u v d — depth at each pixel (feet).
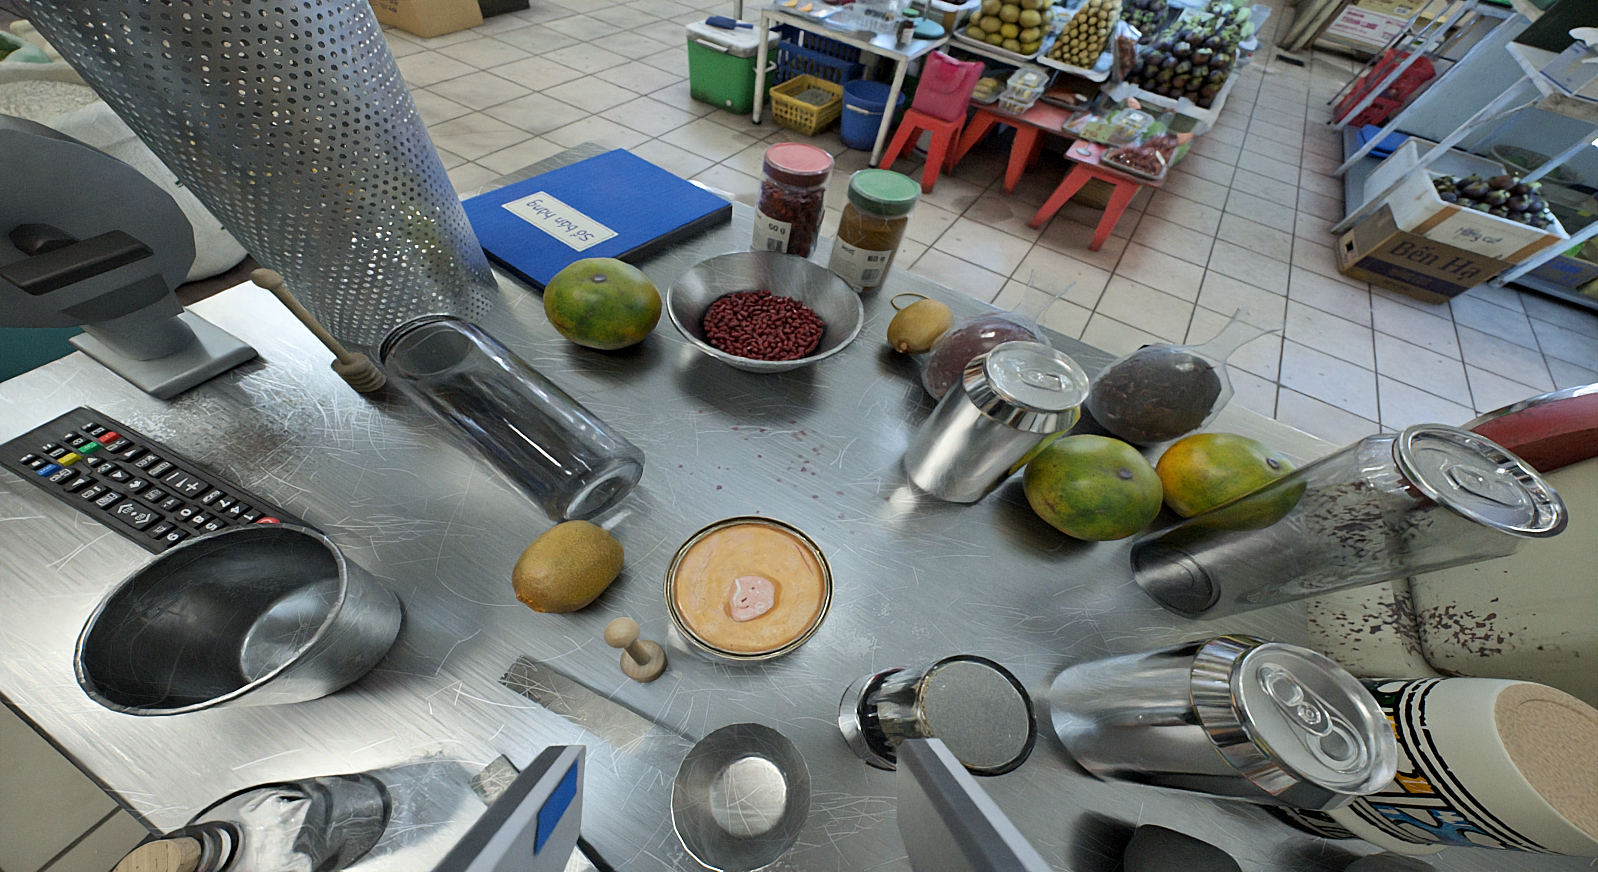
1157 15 7.760
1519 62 6.378
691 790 0.801
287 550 0.839
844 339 1.294
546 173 1.732
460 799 0.795
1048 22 6.594
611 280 1.237
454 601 0.960
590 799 0.814
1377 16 13.367
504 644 0.928
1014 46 6.641
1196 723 0.664
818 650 0.987
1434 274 6.822
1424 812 0.730
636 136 7.129
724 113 7.851
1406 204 6.696
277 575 0.879
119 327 0.832
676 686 0.922
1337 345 6.238
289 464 1.076
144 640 0.730
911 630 1.031
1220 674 0.672
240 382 1.176
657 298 1.317
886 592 1.071
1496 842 0.690
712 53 7.307
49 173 0.690
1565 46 6.679
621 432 1.221
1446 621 0.991
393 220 1.050
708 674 0.940
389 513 1.042
